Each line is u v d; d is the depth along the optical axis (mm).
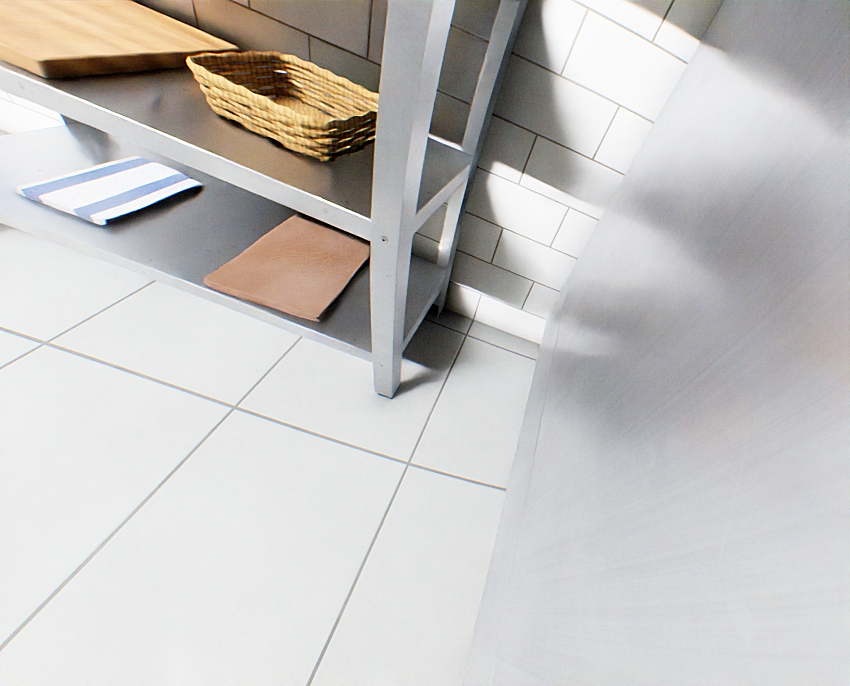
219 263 454
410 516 450
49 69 249
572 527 208
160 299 479
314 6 402
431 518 460
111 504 311
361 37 427
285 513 384
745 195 180
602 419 240
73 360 374
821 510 78
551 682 150
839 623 63
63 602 254
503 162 542
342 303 514
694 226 227
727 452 118
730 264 169
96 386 370
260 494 384
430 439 545
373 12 407
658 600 114
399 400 568
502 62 421
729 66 277
